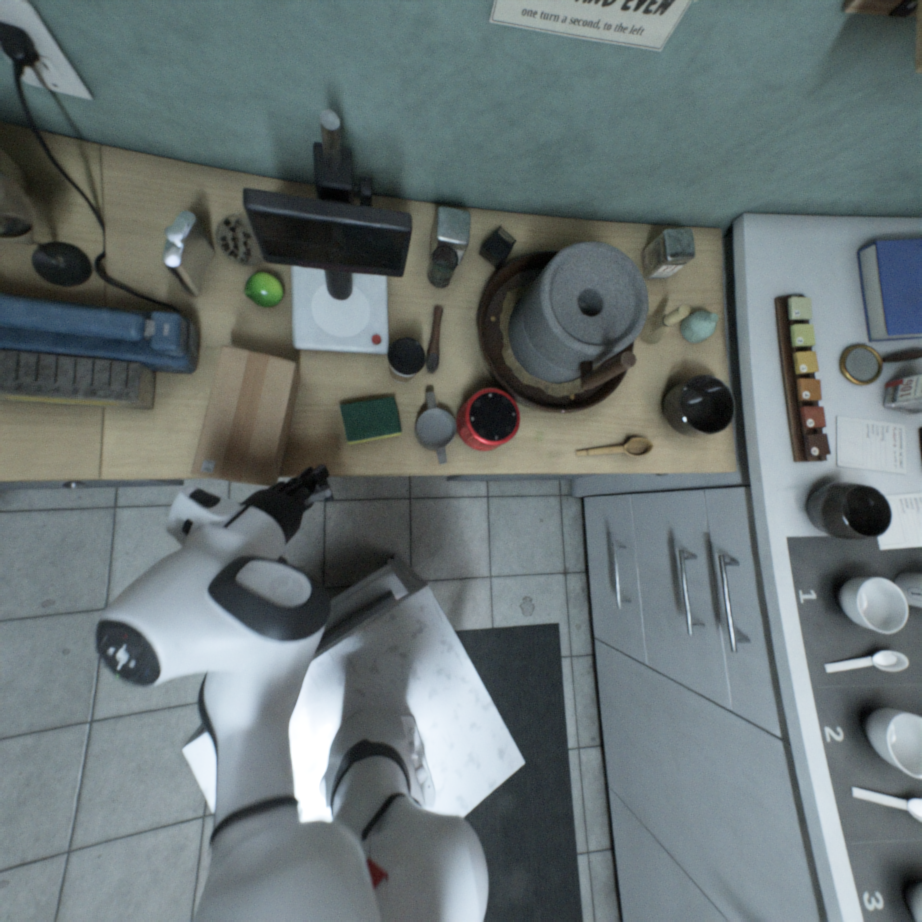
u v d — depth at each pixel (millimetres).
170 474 809
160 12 654
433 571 1725
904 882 953
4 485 1275
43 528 1498
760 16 682
